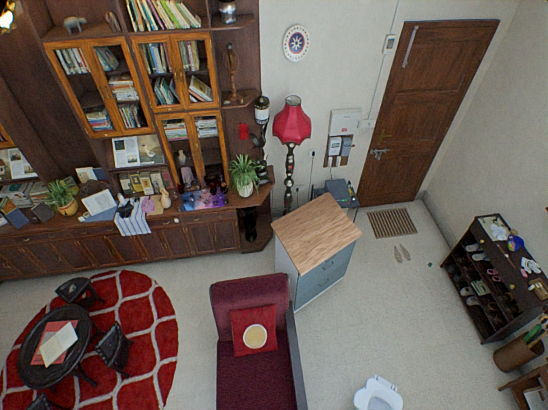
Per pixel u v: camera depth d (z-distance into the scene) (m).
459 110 3.165
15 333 2.885
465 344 2.888
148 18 1.903
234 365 2.342
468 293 3.091
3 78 2.187
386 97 2.861
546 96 2.296
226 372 2.314
